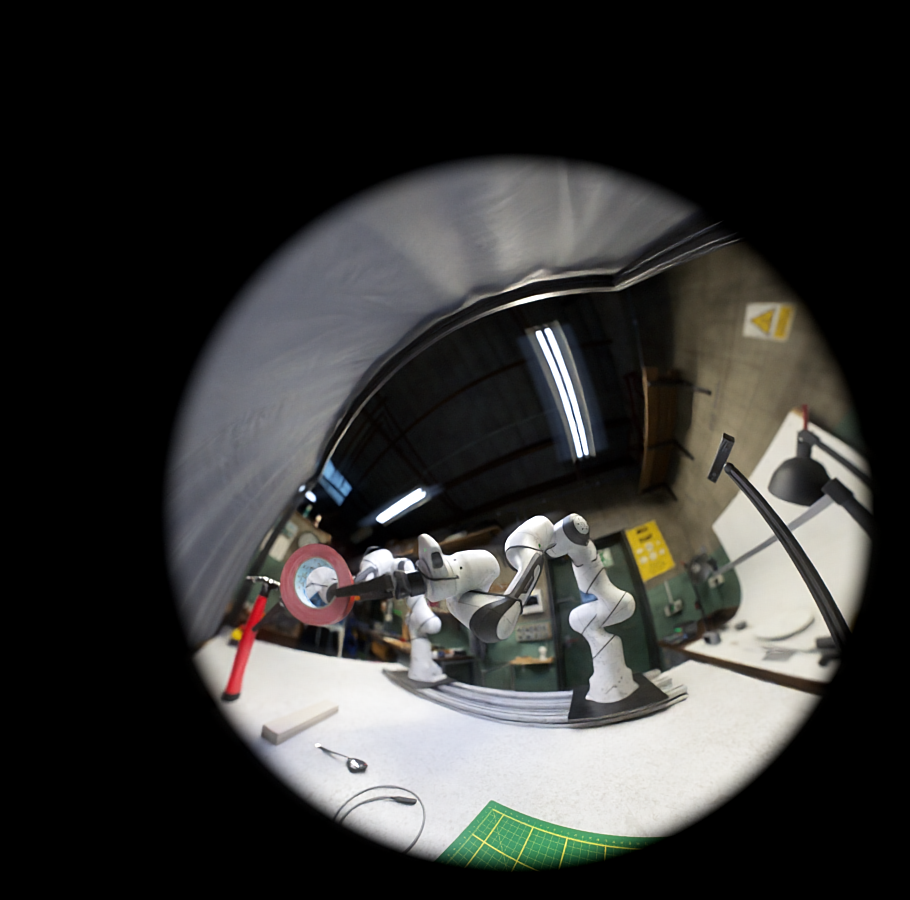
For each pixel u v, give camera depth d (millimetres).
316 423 232
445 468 2459
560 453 2348
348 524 3418
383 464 2301
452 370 1508
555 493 2398
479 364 1472
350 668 312
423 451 2254
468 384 1550
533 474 2561
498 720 254
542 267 112
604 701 244
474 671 1320
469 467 2467
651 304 338
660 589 1121
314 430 242
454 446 2225
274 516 226
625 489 1935
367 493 2723
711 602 717
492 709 300
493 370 1540
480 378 1511
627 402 1602
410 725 153
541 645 1326
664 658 691
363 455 2116
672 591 1037
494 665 1321
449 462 2394
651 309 372
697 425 671
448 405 1812
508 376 1623
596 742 114
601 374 1484
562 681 1009
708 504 798
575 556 574
